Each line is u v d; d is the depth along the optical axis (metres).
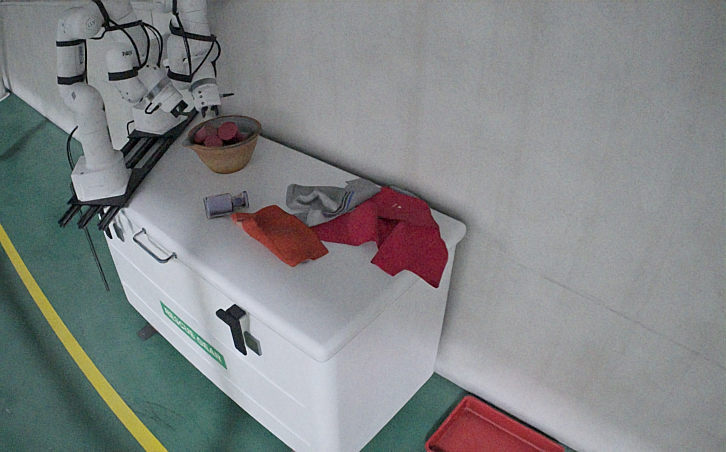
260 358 1.067
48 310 1.715
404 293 1.040
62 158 2.717
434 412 1.429
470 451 1.314
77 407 1.383
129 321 1.697
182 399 1.448
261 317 0.932
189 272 1.105
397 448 1.334
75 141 2.896
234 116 1.359
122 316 1.715
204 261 1.032
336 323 0.901
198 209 1.183
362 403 1.116
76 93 1.051
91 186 1.157
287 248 1.034
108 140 1.147
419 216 1.134
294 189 1.234
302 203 1.177
